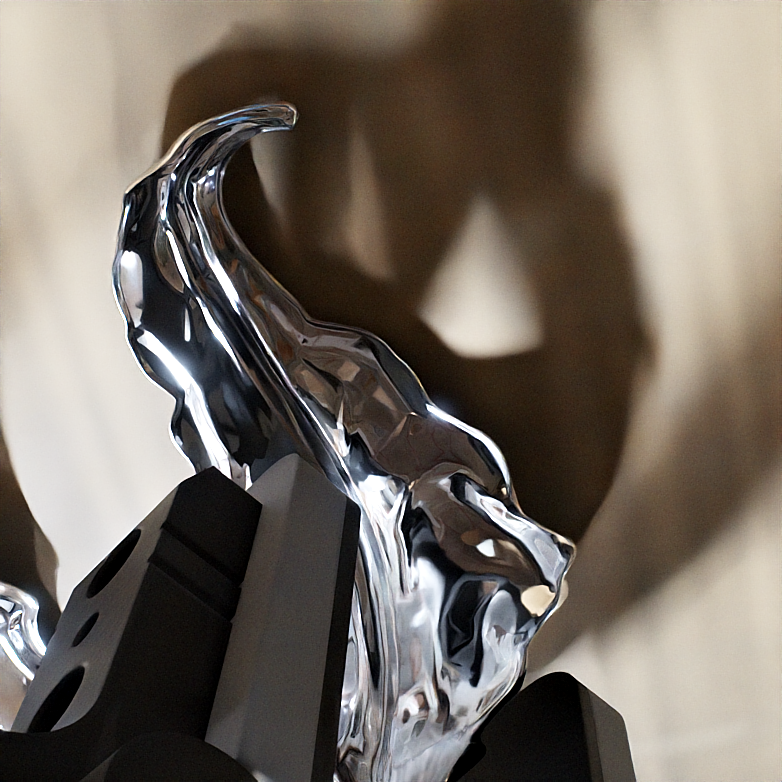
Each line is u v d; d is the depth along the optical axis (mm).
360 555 101
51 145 91
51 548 105
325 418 95
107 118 90
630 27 86
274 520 82
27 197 92
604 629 107
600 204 92
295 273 94
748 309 95
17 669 107
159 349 94
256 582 75
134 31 87
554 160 90
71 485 102
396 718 100
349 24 87
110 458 101
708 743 112
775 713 111
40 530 104
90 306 96
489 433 99
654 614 106
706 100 88
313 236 93
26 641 106
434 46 87
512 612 93
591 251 93
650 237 93
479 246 93
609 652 108
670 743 112
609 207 92
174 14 87
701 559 104
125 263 90
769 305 94
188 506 79
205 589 74
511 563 94
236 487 86
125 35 87
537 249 93
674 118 89
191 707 64
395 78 88
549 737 94
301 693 66
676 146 90
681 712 111
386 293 95
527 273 94
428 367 97
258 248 94
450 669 96
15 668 106
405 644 99
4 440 101
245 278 91
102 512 103
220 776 54
